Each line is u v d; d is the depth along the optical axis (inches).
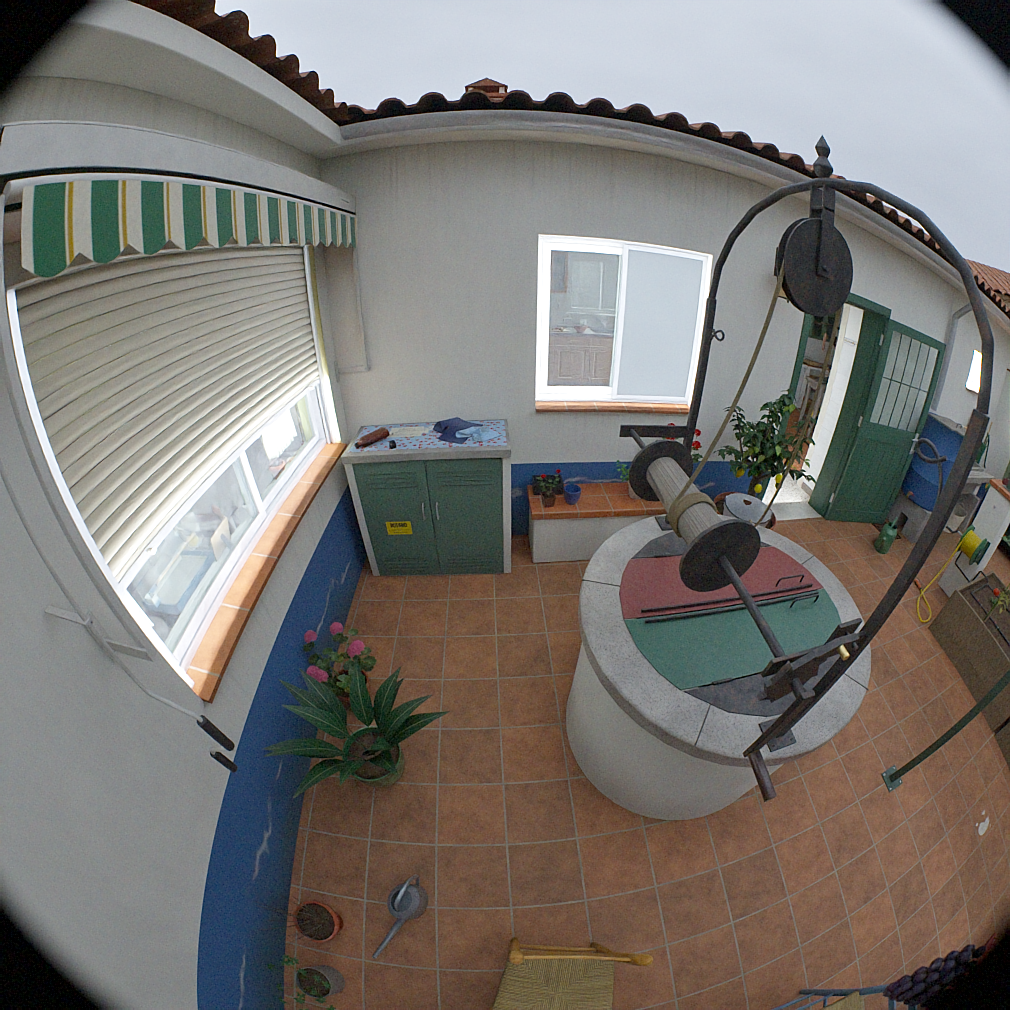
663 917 36.59
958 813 28.15
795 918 29.00
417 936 34.97
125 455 28.95
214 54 13.92
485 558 103.70
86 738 16.40
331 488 87.59
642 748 44.23
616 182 69.16
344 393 93.29
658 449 45.53
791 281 26.83
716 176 66.74
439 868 46.08
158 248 19.92
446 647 86.51
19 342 12.27
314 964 26.40
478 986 27.78
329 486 86.39
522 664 82.97
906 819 35.39
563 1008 19.81
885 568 100.84
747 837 46.00
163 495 35.57
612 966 24.98
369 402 95.27
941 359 81.77
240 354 51.19
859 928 20.48
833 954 18.45
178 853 20.99
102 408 24.93
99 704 19.54
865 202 62.08
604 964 25.35
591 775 59.12
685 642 46.40
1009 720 34.92
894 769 46.41
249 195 30.79
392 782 55.40
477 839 51.06
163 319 32.38
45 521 16.91
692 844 47.30
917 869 23.95
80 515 22.38
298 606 67.19
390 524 95.88
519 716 72.25
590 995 21.29
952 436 86.43
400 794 57.25
